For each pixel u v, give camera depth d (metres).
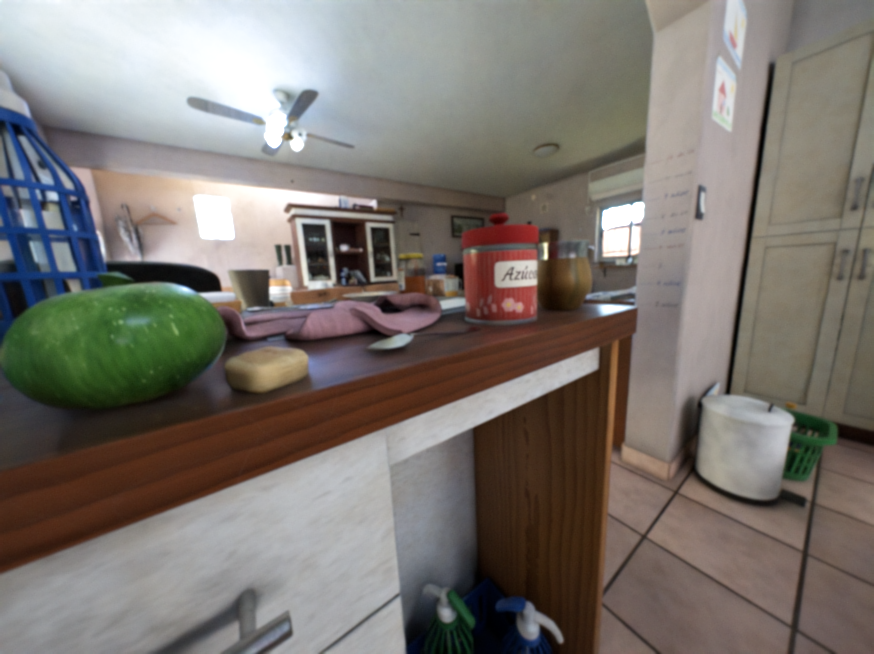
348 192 4.297
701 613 0.787
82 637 0.132
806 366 1.523
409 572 0.658
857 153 1.310
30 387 0.124
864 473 1.251
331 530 0.197
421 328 0.327
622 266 4.318
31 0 1.524
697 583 0.861
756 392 1.689
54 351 0.119
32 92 2.214
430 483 0.664
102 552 0.133
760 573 0.879
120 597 0.138
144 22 1.685
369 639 0.226
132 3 1.569
